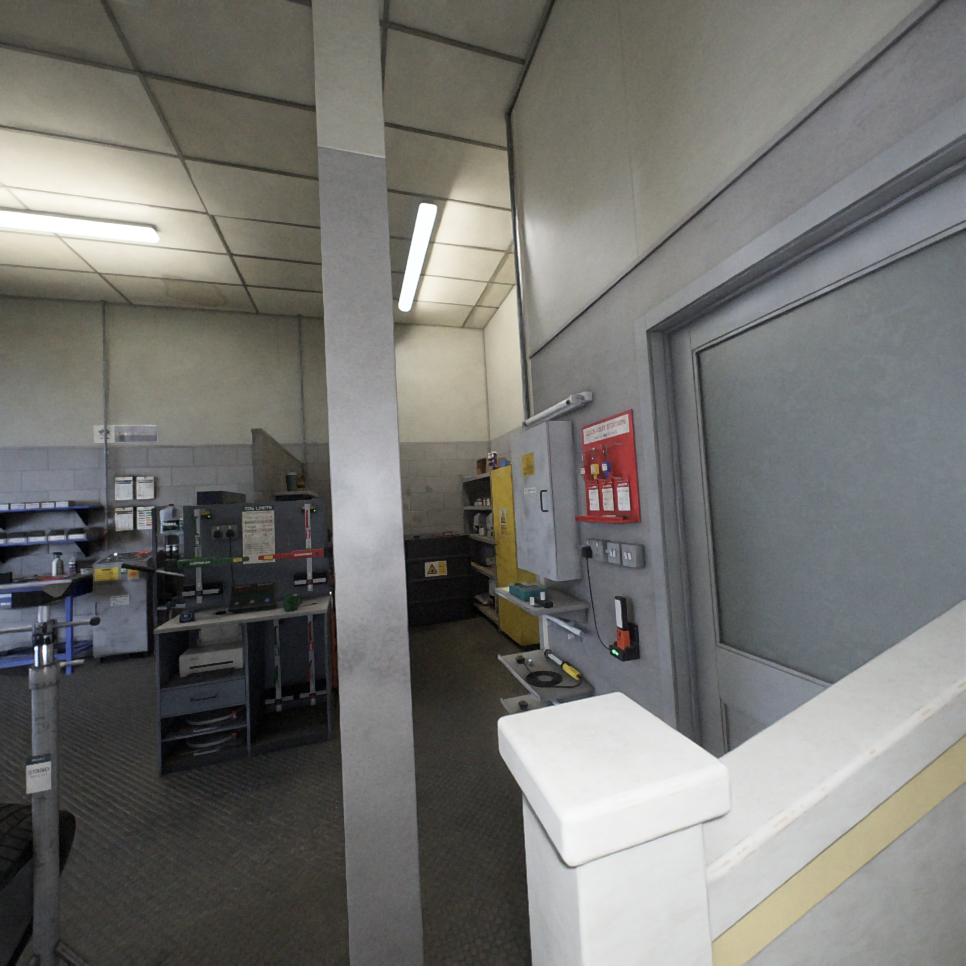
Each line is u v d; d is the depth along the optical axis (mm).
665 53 1398
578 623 2113
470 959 1299
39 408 4508
